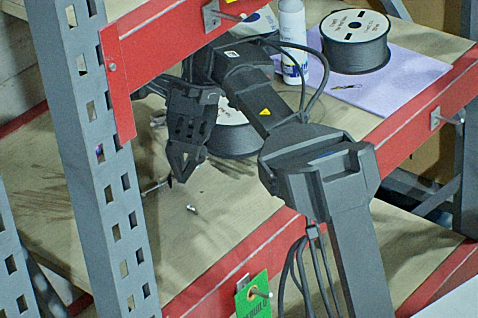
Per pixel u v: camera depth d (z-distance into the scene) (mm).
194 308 1242
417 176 2142
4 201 948
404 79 1580
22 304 1047
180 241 1336
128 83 1022
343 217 1012
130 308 1247
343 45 1583
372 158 1036
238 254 1305
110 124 1022
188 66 1298
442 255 1861
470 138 1772
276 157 1079
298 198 1017
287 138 1095
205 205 1390
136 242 1115
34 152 1522
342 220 1012
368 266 1026
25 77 1591
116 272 1106
